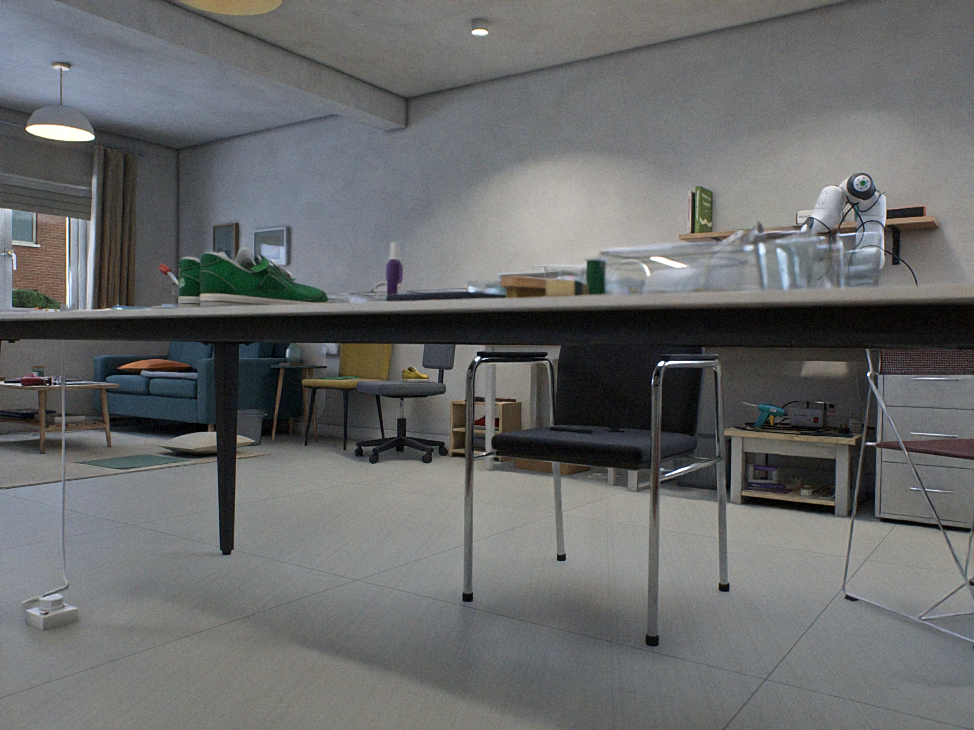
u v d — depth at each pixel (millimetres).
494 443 2164
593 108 4770
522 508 3468
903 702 1591
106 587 2273
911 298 700
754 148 4231
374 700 1569
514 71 5016
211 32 4277
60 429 5021
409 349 5619
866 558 2700
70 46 4688
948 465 3138
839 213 3411
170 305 2464
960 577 2485
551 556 2674
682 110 4455
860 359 3847
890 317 777
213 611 2080
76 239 6576
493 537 2931
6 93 5591
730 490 3981
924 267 3785
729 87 4303
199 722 1469
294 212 6276
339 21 4277
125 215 6547
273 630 1947
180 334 1435
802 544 2884
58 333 1680
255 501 3548
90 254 6412
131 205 6581
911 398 3208
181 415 5695
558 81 4904
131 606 2111
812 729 1472
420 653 1813
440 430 5471
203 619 2019
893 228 3764
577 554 2704
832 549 2817
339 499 3619
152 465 4499
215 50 4300
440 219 5445
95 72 5134
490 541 2870
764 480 3651
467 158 5307
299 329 1257
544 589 2306
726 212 4321
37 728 1438
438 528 3065
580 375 2464
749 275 1059
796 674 1722
